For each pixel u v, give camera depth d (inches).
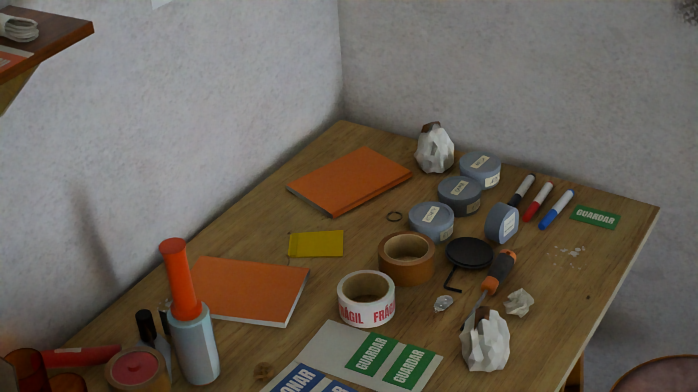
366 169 72.01
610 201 67.00
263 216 68.40
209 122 65.96
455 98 74.30
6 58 40.58
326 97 78.72
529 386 52.02
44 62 50.97
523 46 67.95
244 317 58.28
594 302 57.69
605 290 58.59
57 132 53.46
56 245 55.94
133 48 57.06
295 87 74.23
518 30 67.44
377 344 55.88
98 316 59.81
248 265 62.73
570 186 69.02
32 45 41.81
